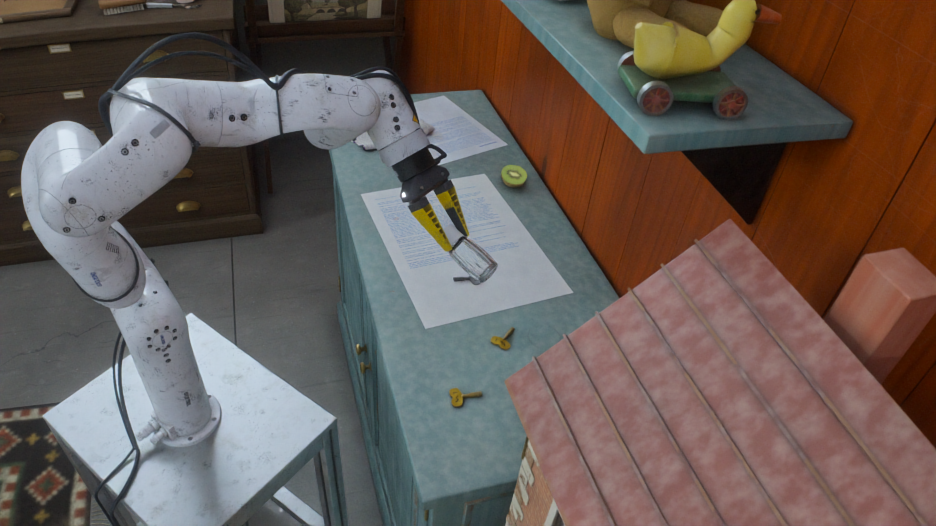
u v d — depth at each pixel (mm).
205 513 1016
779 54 757
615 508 551
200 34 700
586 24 801
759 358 541
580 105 1284
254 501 1062
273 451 1117
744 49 791
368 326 1453
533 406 653
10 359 1961
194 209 2372
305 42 2816
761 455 501
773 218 810
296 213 2660
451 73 2132
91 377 1945
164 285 993
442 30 2168
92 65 1941
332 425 1180
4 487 1627
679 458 540
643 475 551
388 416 1333
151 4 1990
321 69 2921
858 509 441
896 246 638
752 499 489
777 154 774
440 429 966
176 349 982
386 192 1415
